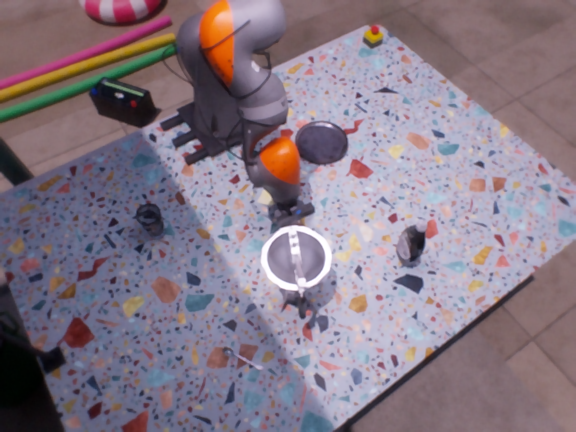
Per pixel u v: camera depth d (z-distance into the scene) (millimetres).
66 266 1447
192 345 1320
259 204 1579
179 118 1746
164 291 1406
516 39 3303
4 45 3206
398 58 1986
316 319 1365
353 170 1661
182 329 1344
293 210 1350
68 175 1635
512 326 2179
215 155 1691
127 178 1631
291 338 1334
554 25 3392
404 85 1898
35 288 1407
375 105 1835
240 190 1609
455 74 3102
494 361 2091
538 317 2204
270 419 1218
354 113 1811
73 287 1410
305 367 1291
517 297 2257
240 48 1025
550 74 3111
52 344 1317
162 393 1250
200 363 1293
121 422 1211
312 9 3464
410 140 1740
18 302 1383
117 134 2786
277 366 1291
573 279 2311
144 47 3149
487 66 3147
